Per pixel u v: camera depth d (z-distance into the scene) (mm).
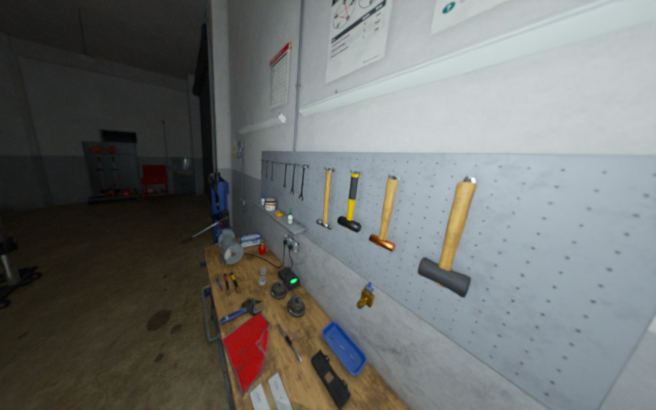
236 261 1344
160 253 2758
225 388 1213
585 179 301
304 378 687
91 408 1099
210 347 1463
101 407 1105
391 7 563
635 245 271
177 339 1516
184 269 2407
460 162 436
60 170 4760
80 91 4709
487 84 413
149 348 1440
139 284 2114
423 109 524
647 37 270
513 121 384
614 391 310
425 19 506
